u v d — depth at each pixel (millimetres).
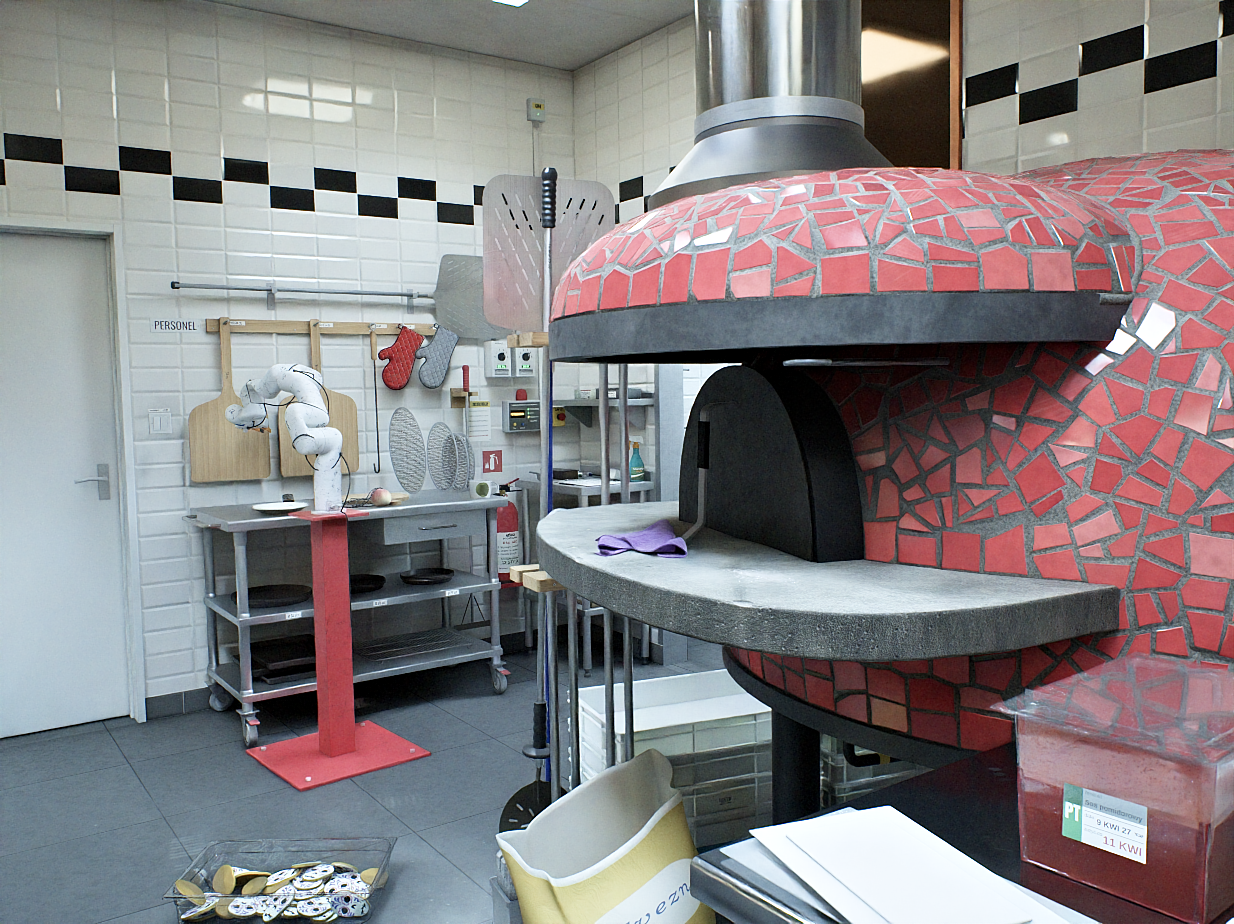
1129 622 1305
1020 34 3241
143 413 4208
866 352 1581
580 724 2806
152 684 4273
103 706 4267
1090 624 1283
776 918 907
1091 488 1320
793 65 1598
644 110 4847
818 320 1303
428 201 4895
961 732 1446
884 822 1021
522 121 5172
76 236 4117
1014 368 1400
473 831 3134
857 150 1590
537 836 1610
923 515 1451
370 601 4189
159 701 4286
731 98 1636
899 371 1516
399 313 4835
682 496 1992
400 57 4783
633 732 2405
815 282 1309
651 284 1428
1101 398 1329
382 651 4453
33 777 3650
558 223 2377
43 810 3356
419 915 2638
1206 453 1269
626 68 4946
